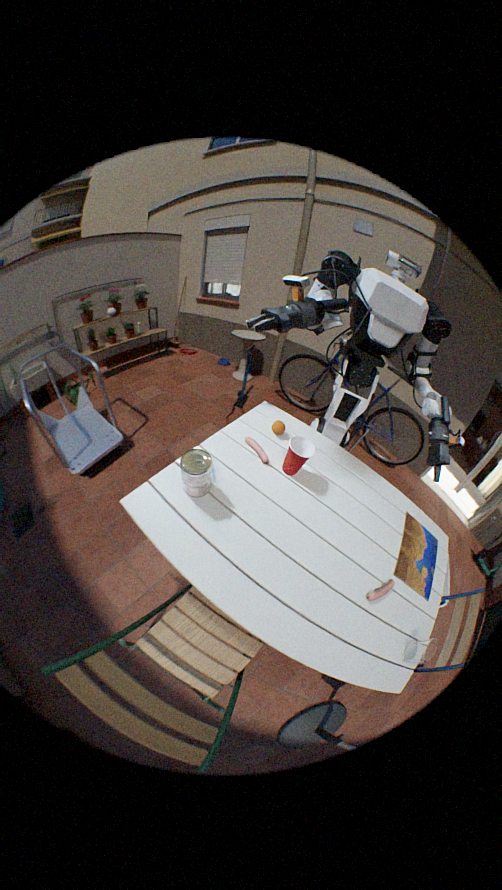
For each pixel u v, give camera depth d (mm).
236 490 530
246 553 420
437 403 395
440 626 473
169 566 984
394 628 263
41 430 841
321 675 542
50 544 900
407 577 353
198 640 446
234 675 363
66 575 806
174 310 2807
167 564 990
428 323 315
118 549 998
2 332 927
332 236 875
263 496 525
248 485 544
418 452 1289
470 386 749
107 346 1971
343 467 625
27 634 409
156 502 482
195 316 2707
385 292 317
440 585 299
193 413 1875
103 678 181
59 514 1053
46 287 1060
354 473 612
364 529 471
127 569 930
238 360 2725
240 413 1945
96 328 2044
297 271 1350
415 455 1333
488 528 766
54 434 1316
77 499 1156
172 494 502
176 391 2115
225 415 1901
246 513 488
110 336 1945
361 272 344
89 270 1339
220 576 380
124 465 1401
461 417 970
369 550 426
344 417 789
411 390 1346
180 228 1625
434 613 235
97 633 631
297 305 398
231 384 2322
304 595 356
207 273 2149
